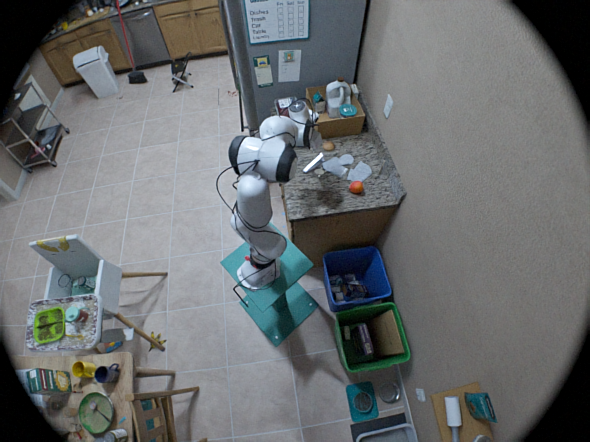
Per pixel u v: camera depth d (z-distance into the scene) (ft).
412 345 5.246
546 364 2.151
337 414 5.890
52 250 4.695
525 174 2.267
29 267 7.679
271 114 6.191
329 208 4.945
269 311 6.989
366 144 5.665
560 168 1.889
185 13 10.476
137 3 9.842
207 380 6.273
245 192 2.625
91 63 10.028
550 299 2.123
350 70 5.817
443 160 3.515
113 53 11.243
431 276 4.247
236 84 7.051
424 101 3.700
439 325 4.155
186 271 7.583
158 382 6.239
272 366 6.412
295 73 5.704
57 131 9.956
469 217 3.167
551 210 2.041
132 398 3.429
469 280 3.308
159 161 9.538
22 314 6.956
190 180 9.092
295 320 6.871
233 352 6.574
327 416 5.876
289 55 5.306
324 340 6.669
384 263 6.230
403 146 4.552
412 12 3.481
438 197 3.768
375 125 5.460
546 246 2.134
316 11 4.633
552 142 1.920
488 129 2.630
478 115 2.733
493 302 2.900
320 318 6.920
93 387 4.040
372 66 5.195
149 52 11.590
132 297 7.245
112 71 11.230
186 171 9.281
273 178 2.689
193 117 10.585
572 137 1.711
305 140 3.720
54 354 6.470
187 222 8.328
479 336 3.193
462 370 3.605
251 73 5.557
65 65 11.021
